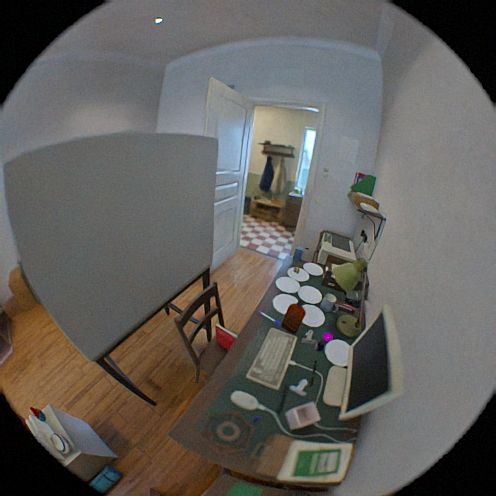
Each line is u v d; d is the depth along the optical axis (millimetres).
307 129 3331
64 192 253
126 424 613
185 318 780
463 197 267
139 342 1310
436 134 378
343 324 871
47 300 245
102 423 513
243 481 222
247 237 3467
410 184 733
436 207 460
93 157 295
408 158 747
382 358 380
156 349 1300
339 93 1386
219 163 1771
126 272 520
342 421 410
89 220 349
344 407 403
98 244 395
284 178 3942
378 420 314
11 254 773
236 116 1688
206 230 906
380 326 491
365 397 337
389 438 187
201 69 1818
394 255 843
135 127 2233
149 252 600
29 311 917
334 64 1179
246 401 498
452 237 338
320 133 1734
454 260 311
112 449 347
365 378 408
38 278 217
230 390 557
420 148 572
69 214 285
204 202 813
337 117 1558
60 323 283
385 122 1175
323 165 1908
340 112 1510
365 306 1058
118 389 850
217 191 1928
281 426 425
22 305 818
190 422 407
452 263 320
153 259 628
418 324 426
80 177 283
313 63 1283
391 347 361
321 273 1320
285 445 296
